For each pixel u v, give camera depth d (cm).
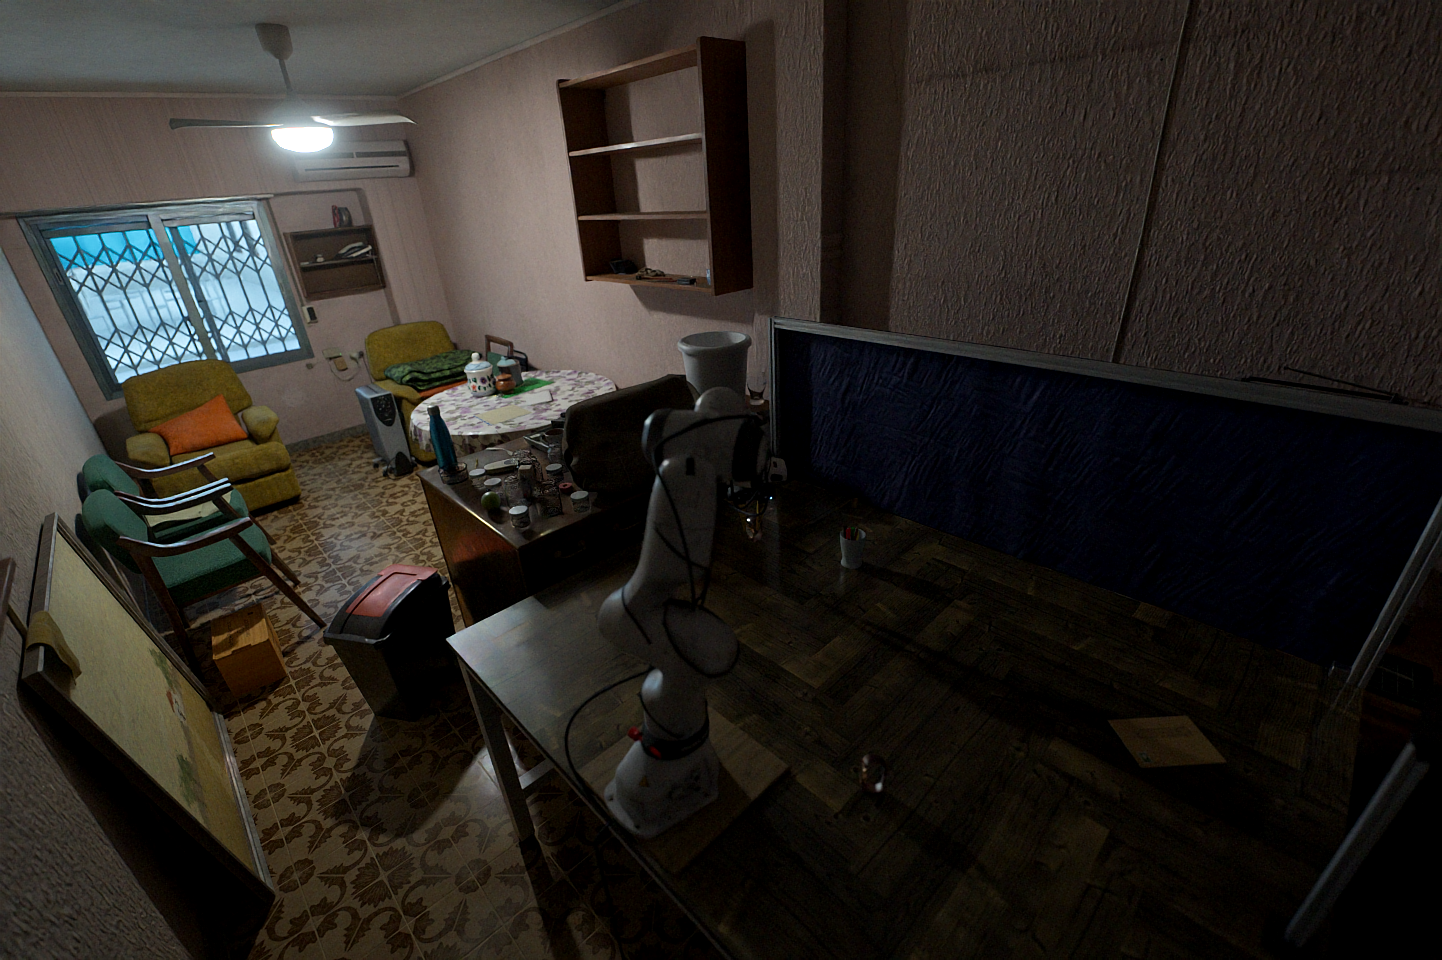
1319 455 121.1
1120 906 92.3
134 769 147.2
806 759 120.0
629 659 148.4
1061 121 174.7
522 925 171.2
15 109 346.5
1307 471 123.3
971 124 192.1
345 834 199.0
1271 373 160.7
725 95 239.0
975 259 206.0
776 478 155.0
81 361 413.9
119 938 119.2
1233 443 130.7
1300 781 108.5
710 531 98.4
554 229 382.3
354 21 275.2
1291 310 153.4
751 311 287.6
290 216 471.5
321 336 509.6
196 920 166.5
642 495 204.3
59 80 330.3
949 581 168.9
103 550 273.7
